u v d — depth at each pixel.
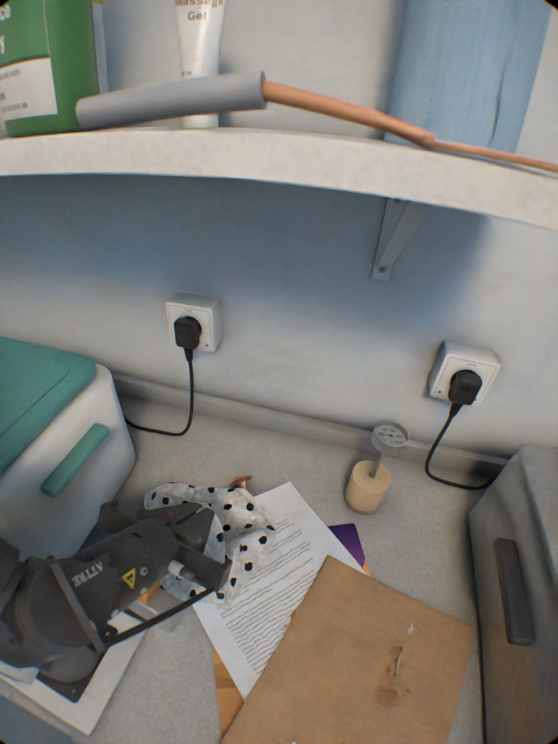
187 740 0.287
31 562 0.199
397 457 0.610
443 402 0.553
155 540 0.291
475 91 0.198
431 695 0.324
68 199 0.502
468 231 0.397
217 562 0.314
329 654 0.361
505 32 0.172
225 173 0.164
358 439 0.608
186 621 0.386
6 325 0.723
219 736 0.293
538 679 0.248
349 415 0.620
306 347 0.559
